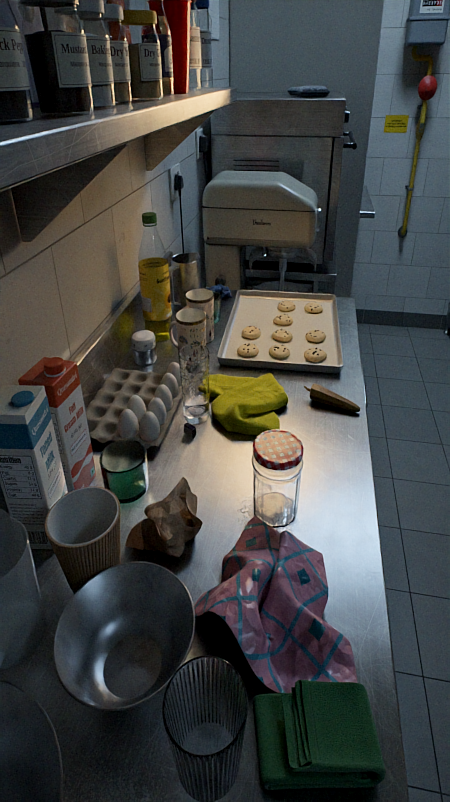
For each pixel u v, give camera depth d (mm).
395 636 1655
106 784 496
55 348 938
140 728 537
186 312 1179
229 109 1879
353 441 944
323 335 1279
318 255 2073
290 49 2290
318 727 500
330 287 2108
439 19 2631
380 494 2204
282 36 2272
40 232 787
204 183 2046
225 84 2317
